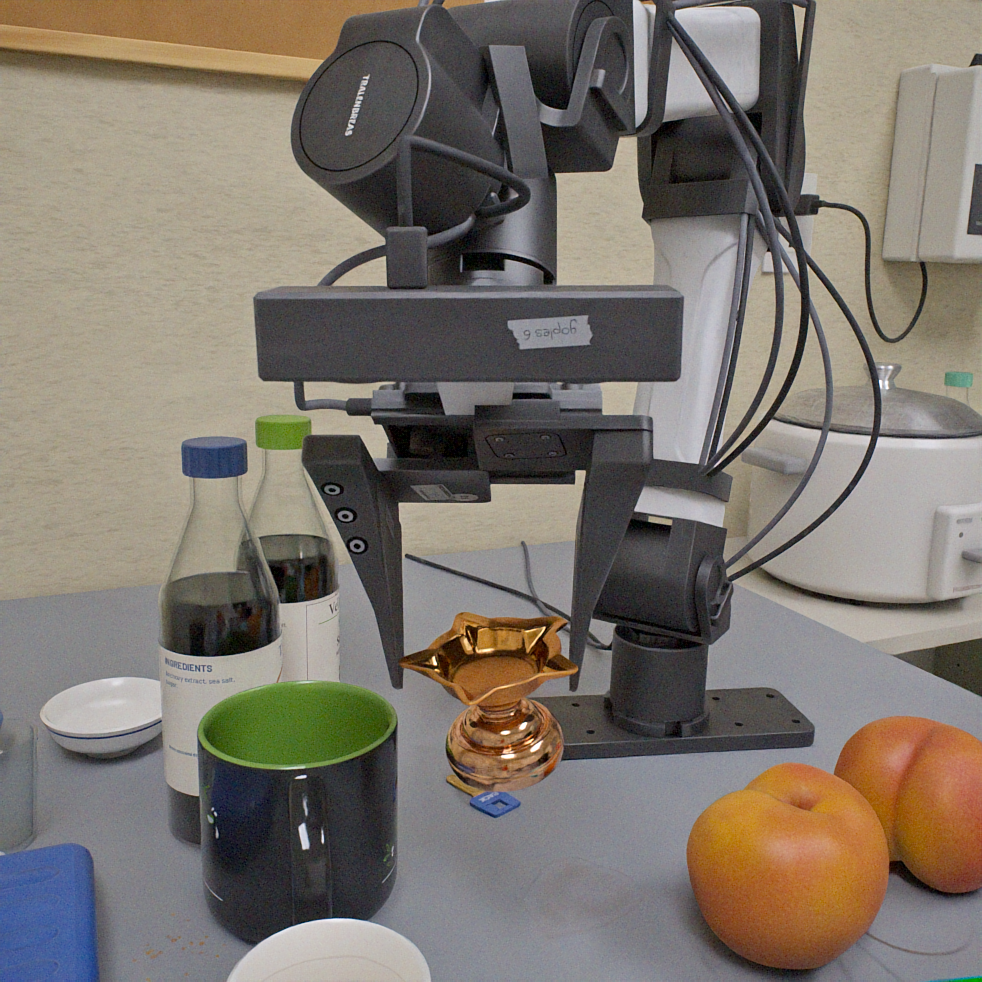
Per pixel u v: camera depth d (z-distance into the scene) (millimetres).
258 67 876
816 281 1205
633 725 632
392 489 411
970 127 1112
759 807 431
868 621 942
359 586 945
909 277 1267
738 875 414
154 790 573
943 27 1210
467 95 354
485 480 395
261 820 425
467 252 377
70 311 866
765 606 916
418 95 319
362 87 332
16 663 747
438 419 345
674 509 592
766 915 409
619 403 1121
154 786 578
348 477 342
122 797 565
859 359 1259
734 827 425
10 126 820
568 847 527
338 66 340
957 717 695
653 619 605
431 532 1055
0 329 846
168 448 924
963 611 977
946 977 436
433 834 536
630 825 549
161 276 892
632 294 282
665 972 435
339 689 504
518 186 311
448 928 460
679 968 438
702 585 589
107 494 909
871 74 1178
